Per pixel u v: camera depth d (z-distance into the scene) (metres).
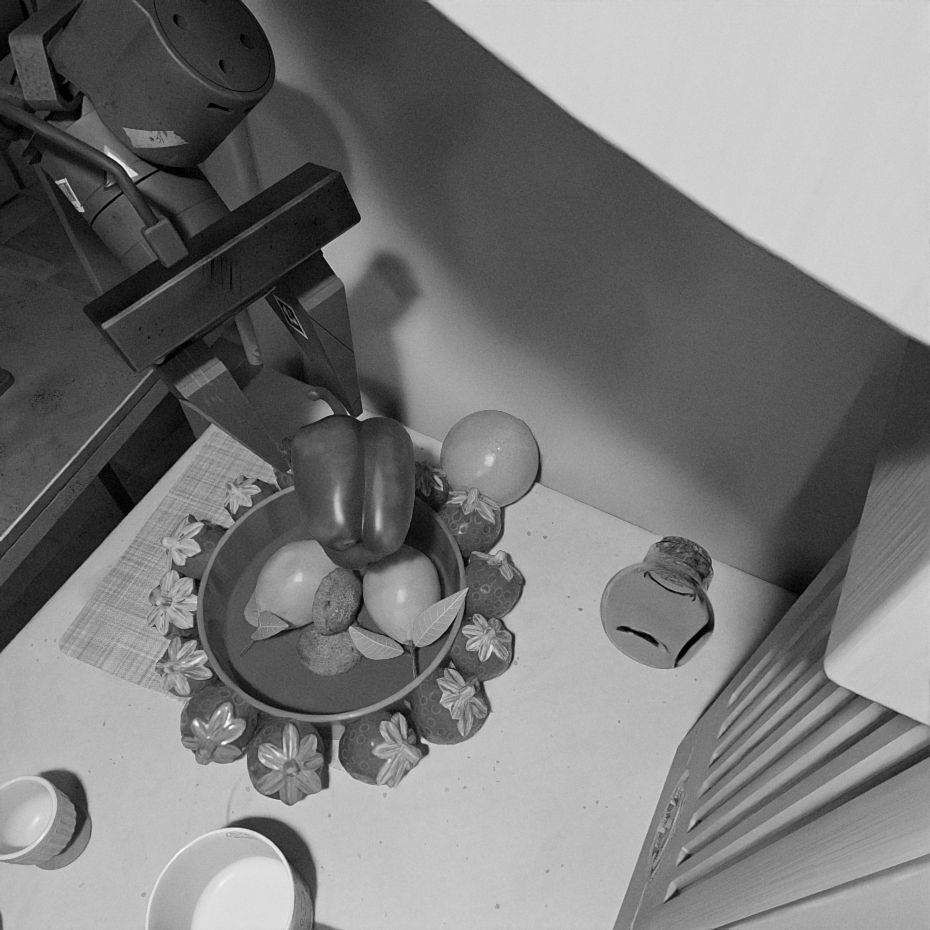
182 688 0.537
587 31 0.066
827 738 0.233
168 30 0.308
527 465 0.632
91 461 0.717
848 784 0.209
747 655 0.603
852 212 0.067
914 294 0.070
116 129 0.340
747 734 0.345
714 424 0.579
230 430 0.410
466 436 0.628
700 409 0.575
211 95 0.320
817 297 0.462
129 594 0.626
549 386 0.638
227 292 0.337
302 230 0.346
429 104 0.492
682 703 0.580
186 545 0.585
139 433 1.858
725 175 0.070
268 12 0.499
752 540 0.659
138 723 0.568
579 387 0.621
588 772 0.551
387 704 0.521
